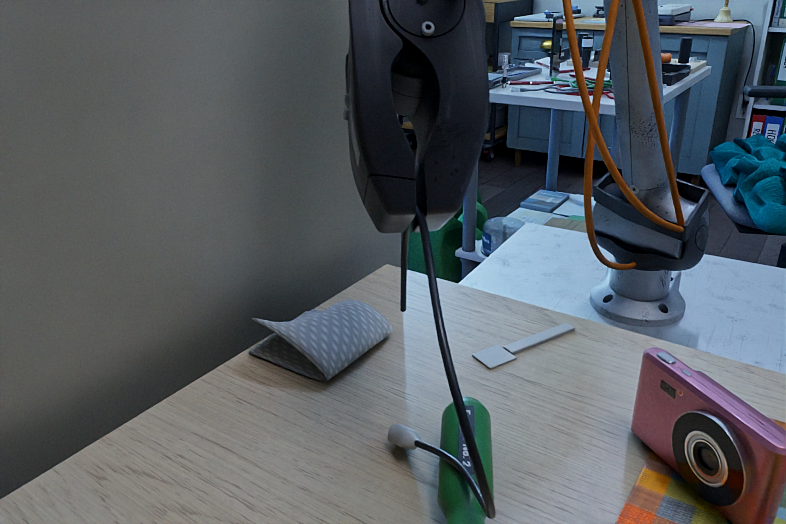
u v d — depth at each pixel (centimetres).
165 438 40.3
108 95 39.1
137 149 41.5
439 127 30.2
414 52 30.9
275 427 41.0
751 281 80.7
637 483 35.6
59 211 38.2
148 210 43.2
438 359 47.7
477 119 30.4
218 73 45.4
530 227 98.8
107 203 40.6
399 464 37.7
